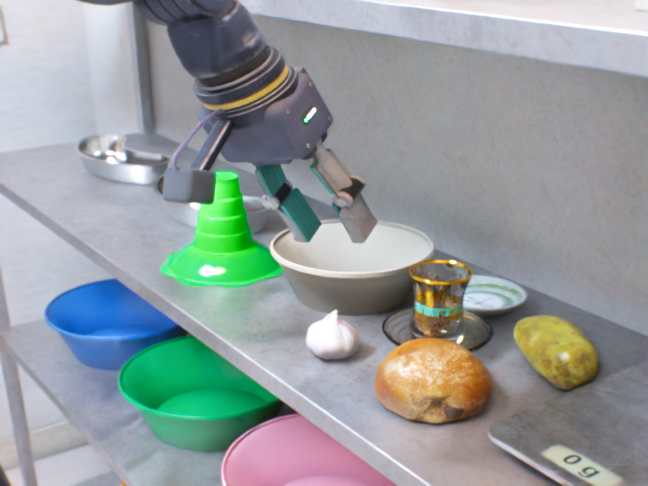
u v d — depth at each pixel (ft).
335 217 4.289
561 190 3.245
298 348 3.010
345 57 4.073
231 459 3.993
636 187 2.981
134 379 4.791
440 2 1.935
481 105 3.460
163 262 3.748
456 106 3.573
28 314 6.978
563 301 3.365
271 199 2.220
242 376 5.097
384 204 4.117
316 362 2.917
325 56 4.194
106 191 4.696
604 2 1.924
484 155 3.516
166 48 5.489
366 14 2.017
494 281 3.397
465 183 3.644
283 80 1.949
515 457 2.408
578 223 3.221
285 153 1.994
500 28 1.708
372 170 4.125
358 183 2.133
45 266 6.915
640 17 1.657
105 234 4.074
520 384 2.778
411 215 3.978
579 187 3.175
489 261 3.647
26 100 6.380
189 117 5.475
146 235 4.060
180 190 1.835
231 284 3.512
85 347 5.218
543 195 3.321
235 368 5.109
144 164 4.965
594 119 3.048
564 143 3.179
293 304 3.346
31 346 5.645
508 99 3.340
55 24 6.304
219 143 1.912
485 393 2.572
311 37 4.245
